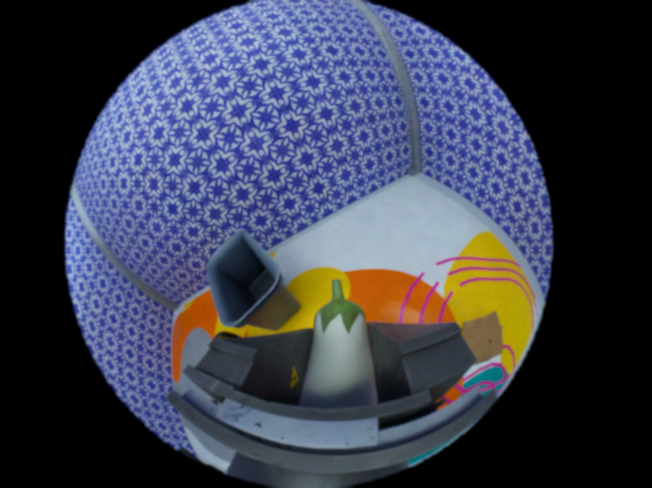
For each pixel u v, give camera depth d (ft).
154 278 1.195
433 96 0.605
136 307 0.889
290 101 0.794
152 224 0.897
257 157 1.000
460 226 0.870
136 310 0.868
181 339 1.150
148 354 0.687
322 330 0.370
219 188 1.030
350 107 0.924
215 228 1.217
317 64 0.606
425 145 1.167
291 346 0.244
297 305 0.960
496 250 0.555
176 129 0.591
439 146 0.988
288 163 1.113
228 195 1.095
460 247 0.782
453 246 0.820
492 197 0.609
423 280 0.805
